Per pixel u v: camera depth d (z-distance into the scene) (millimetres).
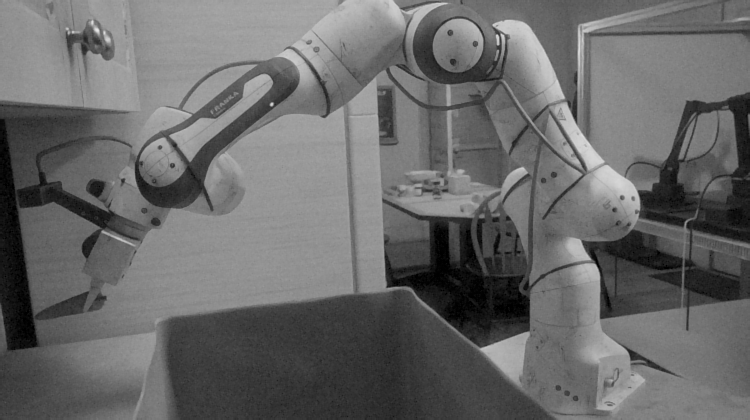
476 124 8389
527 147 916
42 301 1278
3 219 1356
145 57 1260
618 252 5397
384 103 6054
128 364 1142
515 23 881
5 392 1047
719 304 3363
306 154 1375
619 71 3043
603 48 3003
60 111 710
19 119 1218
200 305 1364
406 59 884
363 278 1453
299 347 483
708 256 4833
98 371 1117
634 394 1039
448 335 411
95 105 730
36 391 1046
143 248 1314
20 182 1235
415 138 6204
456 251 5844
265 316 472
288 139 1360
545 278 983
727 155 3274
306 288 1421
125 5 1132
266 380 479
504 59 850
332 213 1410
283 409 487
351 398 501
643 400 1021
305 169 1379
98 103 751
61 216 1263
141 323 1336
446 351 418
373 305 493
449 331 408
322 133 1377
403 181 6238
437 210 3689
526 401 309
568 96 6544
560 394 991
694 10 4789
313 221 1402
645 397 1031
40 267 1267
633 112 3096
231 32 1296
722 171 3281
